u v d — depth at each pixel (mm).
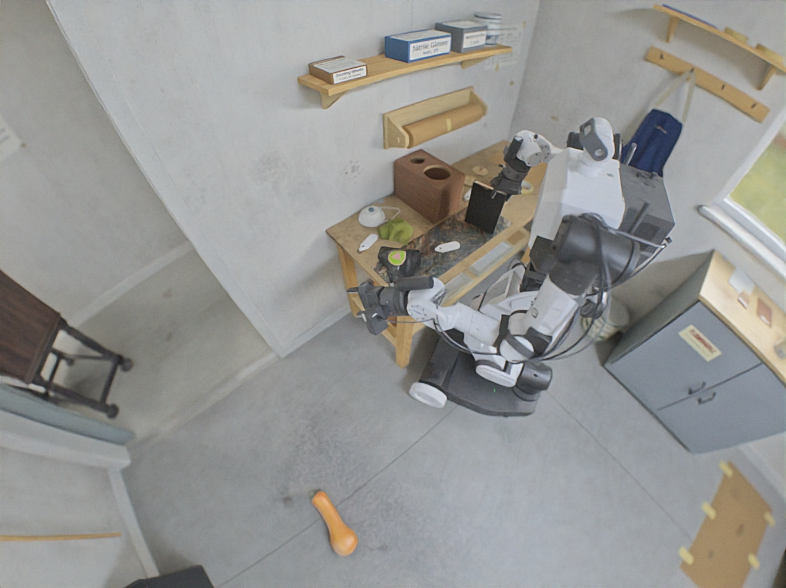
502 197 1132
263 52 693
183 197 836
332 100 858
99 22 405
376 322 777
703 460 1308
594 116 1277
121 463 1399
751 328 851
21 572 537
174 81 605
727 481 1203
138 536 1209
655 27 805
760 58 556
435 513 1345
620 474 1353
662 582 995
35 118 1063
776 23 438
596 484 1344
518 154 926
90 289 1932
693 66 774
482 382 1539
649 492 1273
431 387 1509
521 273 1052
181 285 2177
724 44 636
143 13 452
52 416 1028
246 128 824
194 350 1872
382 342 1872
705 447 1195
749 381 881
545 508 1311
